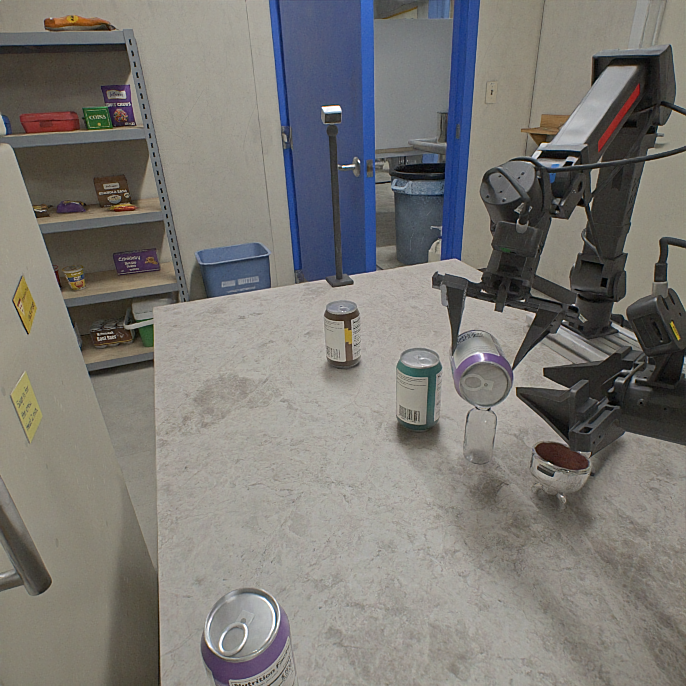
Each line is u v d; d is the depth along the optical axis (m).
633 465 0.638
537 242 0.496
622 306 2.739
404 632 0.456
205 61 2.362
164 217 2.251
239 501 0.613
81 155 2.365
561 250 3.001
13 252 0.747
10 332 0.673
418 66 3.779
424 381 0.668
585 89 2.611
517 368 0.867
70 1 2.108
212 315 1.139
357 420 0.752
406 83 3.806
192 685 0.423
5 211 0.748
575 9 2.575
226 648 0.339
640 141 0.643
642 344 0.403
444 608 0.475
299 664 0.435
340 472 0.651
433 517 0.576
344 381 0.854
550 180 0.589
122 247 2.604
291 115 2.461
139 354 2.499
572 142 0.608
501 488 0.612
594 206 0.785
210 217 2.683
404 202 3.637
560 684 0.411
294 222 2.835
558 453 0.575
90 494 0.896
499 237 0.506
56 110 2.257
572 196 0.587
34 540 0.616
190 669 0.435
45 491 0.684
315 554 0.538
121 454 1.950
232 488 0.634
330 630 0.461
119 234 2.572
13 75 2.153
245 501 0.612
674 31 2.189
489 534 0.551
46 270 0.901
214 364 0.930
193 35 2.301
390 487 0.623
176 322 1.112
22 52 2.123
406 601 0.484
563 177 0.578
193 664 0.439
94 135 2.028
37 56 2.152
